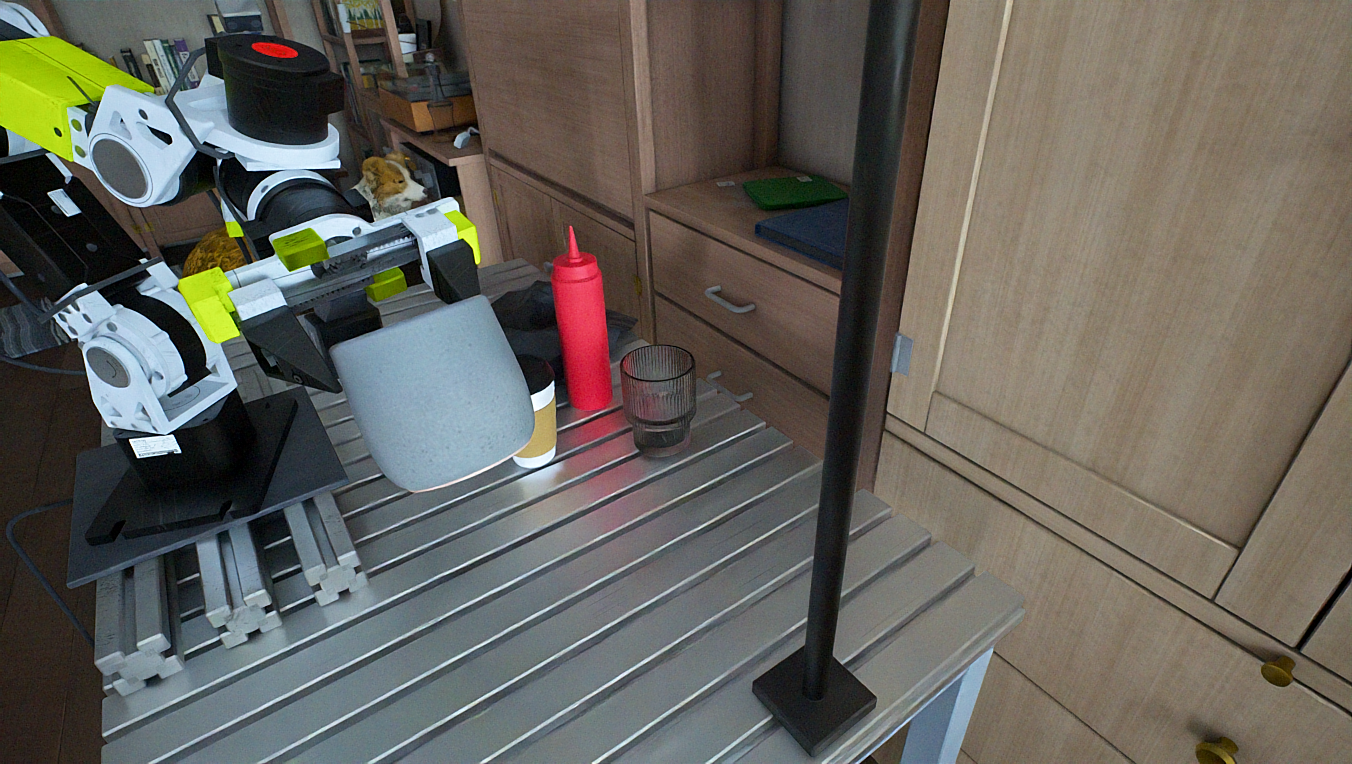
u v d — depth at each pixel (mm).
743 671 498
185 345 549
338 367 339
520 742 449
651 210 1238
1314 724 512
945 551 574
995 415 670
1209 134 453
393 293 436
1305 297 439
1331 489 455
